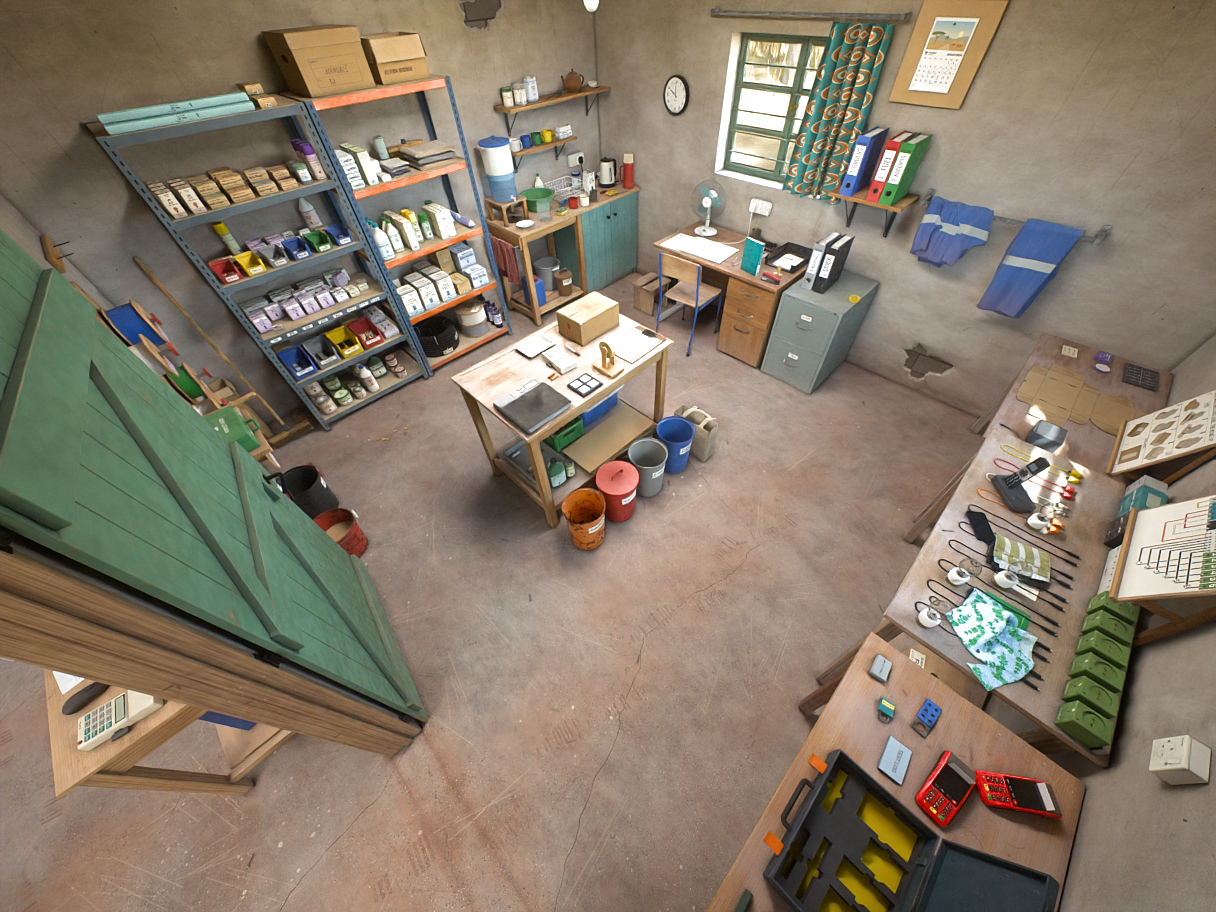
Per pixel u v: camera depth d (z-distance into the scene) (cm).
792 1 264.7
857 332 349.9
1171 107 193.7
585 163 425.6
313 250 276.4
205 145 243.3
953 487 217.3
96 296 229.9
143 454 107.8
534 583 246.9
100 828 181.1
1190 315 223.1
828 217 317.7
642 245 460.5
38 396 81.8
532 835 175.3
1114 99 203.0
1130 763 110.6
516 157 373.5
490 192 373.1
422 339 365.1
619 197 408.3
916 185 271.8
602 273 449.1
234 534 128.2
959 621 139.1
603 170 412.1
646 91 362.3
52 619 75.3
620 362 240.6
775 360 349.8
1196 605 124.0
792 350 333.3
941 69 234.7
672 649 220.9
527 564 254.8
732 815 177.5
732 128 343.1
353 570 224.4
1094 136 213.0
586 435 290.4
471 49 309.3
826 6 255.1
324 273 313.0
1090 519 164.0
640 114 377.7
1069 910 100.5
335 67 237.6
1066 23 200.7
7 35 186.8
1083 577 149.1
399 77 260.4
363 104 282.8
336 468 309.3
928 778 117.9
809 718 199.1
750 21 285.1
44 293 103.0
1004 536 160.4
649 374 368.2
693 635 225.2
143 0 205.7
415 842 175.1
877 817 113.4
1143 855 94.2
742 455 305.2
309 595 154.2
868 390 346.0
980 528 161.6
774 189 333.5
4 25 185.2
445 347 374.0
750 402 341.2
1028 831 111.4
